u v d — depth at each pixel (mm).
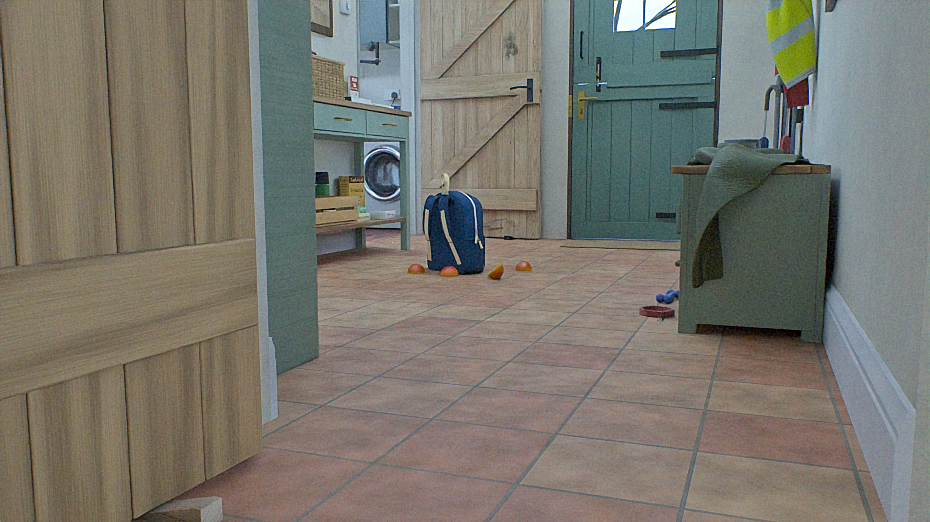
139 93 941
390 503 1043
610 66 5015
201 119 1044
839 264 1900
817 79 2996
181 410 1032
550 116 5193
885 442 1027
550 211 5267
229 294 1079
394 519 994
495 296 2799
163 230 987
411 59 5457
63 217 848
